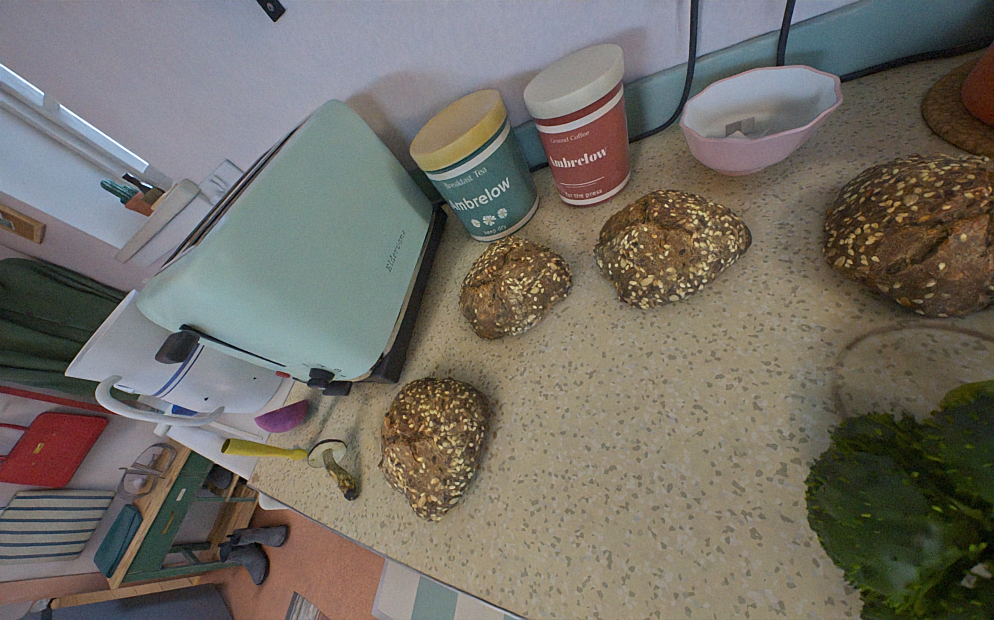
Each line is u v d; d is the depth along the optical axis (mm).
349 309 246
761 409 160
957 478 68
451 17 271
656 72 284
